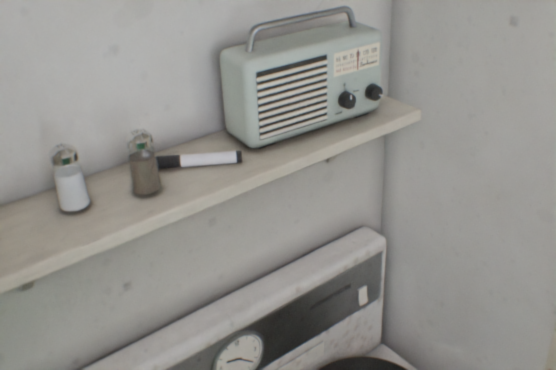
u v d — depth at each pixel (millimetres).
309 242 1272
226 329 1093
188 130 987
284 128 954
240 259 1167
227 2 944
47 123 841
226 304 1131
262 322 1142
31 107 820
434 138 1192
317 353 1285
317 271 1207
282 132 954
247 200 1122
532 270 1116
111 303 1019
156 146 961
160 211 816
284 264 1249
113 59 865
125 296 1032
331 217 1286
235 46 935
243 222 1136
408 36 1158
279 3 1004
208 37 946
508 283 1169
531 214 1077
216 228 1101
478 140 1113
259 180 896
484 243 1182
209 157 910
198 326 1084
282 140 982
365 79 1007
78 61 836
